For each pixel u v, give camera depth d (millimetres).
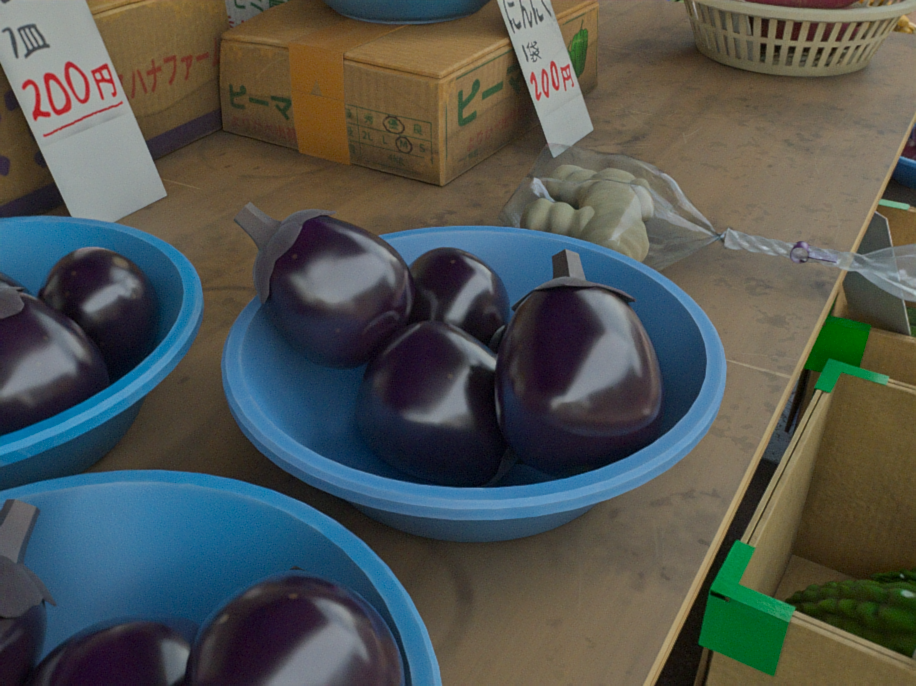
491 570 370
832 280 563
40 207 630
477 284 427
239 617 233
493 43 679
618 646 339
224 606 241
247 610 234
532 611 353
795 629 539
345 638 232
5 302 372
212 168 700
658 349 427
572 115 743
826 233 615
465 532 360
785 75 891
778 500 627
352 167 702
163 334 441
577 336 340
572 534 386
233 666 226
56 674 256
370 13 707
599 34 1004
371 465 414
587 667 332
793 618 540
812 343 516
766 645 554
